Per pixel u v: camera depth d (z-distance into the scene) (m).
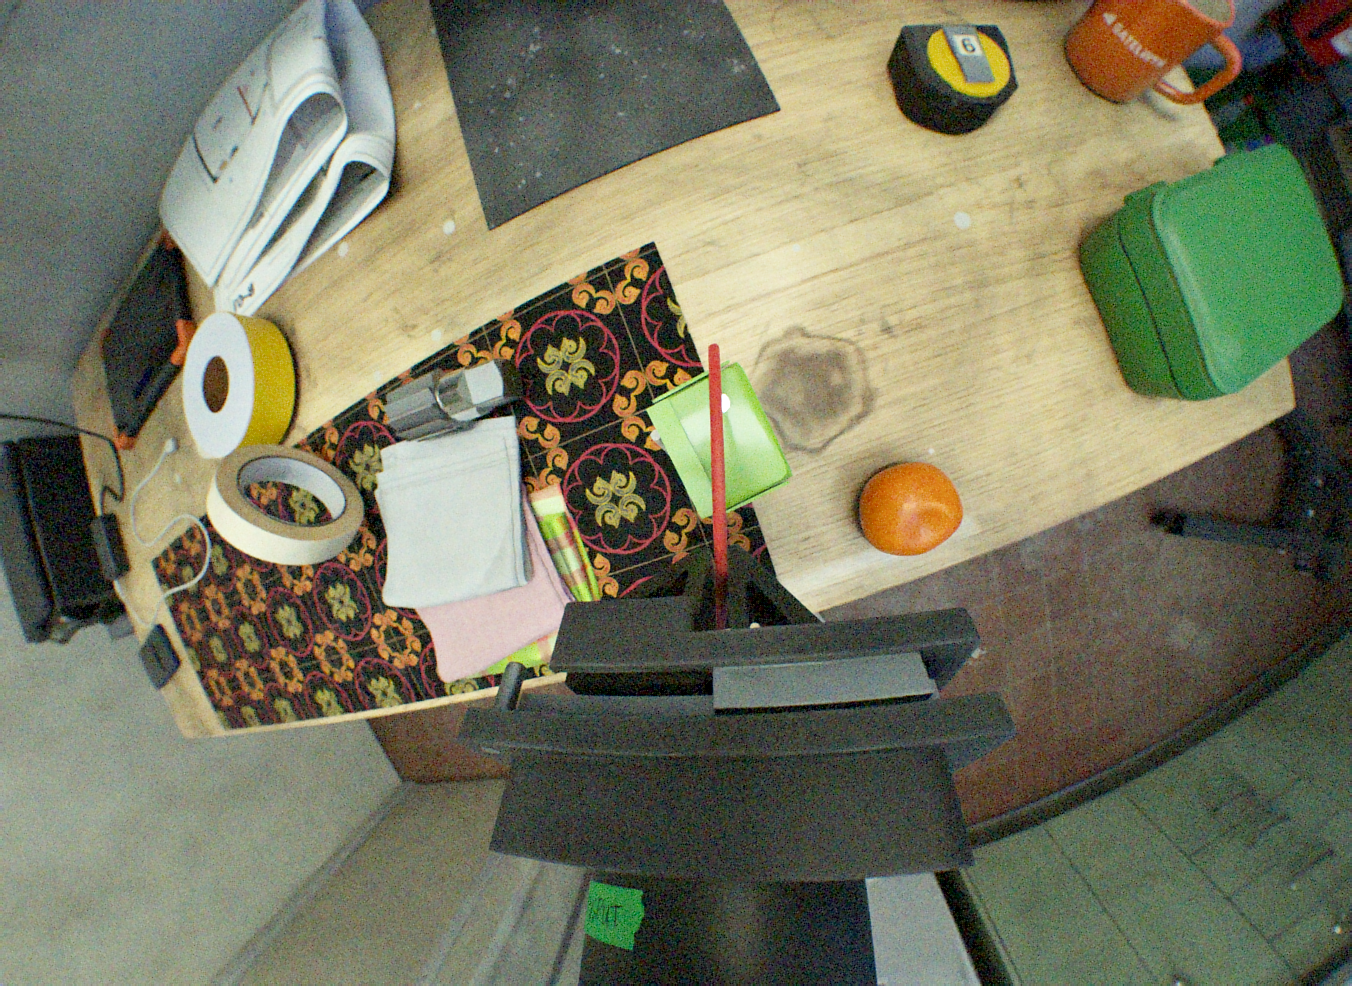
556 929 0.818
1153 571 0.861
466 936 0.664
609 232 0.248
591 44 0.224
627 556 0.277
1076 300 0.208
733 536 0.264
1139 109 0.169
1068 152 0.190
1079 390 0.216
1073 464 0.224
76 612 0.430
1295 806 0.427
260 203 0.253
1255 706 0.725
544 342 0.263
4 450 0.331
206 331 0.261
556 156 0.241
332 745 1.186
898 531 0.210
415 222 0.266
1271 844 0.413
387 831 1.097
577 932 0.874
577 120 0.235
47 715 0.458
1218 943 0.343
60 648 0.535
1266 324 0.125
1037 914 0.674
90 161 0.195
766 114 0.219
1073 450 0.223
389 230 0.270
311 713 0.361
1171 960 0.387
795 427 0.250
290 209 0.279
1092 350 0.211
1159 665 0.888
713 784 0.059
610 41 0.222
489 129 0.244
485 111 0.242
